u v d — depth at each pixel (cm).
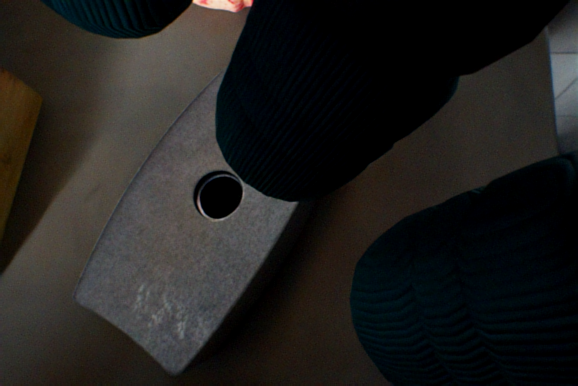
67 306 11.5
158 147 10.2
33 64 15.3
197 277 9.2
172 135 10.3
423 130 11.4
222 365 10.1
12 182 13.1
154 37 14.7
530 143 10.7
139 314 9.2
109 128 13.5
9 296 11.9
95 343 10.9
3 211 12.8
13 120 13.2
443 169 10.9
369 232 10.7
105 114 13.8
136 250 9.7
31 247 12.4
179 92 13.5
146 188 10.0
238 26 14.1
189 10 14.9
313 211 11.1
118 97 14.0
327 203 11.2
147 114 13.4
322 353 9.8
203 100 10.7
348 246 10.6
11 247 12.5
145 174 10.1
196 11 14.8
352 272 10.4
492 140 11.0
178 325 8.8
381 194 11.0
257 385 9.8
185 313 8.9
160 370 10.3
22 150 13.6
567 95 74.5
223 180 10.7
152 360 10.5
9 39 16.1
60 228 12.4
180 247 9.6
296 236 10.5
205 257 9.3
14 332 11.5
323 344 9.9
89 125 13.7
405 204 10.8
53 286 11.8
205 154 10.3
